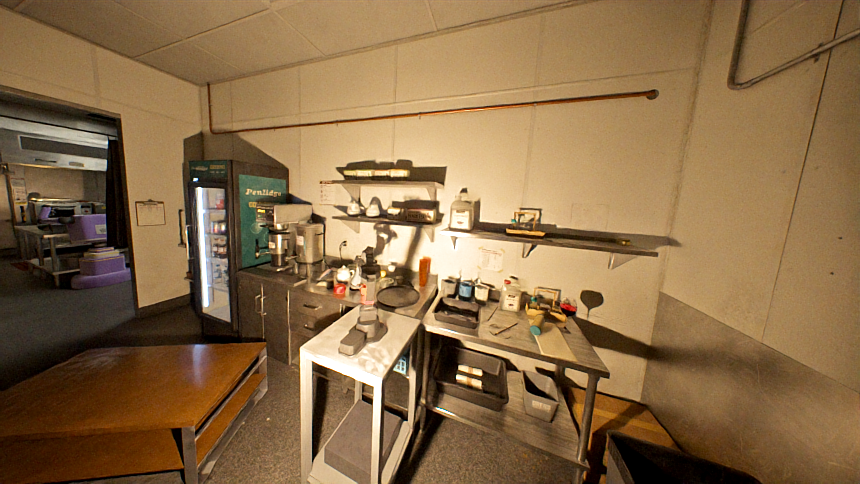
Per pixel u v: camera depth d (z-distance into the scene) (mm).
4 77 1738
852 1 715
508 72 1596
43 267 3335
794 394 765
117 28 1894
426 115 1821
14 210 4108
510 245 1691
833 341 692
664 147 1335
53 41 1913
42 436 986
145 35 1963
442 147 1812
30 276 3498
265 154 2541
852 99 697
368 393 1574
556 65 1491
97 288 3218
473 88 1689
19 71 1790
